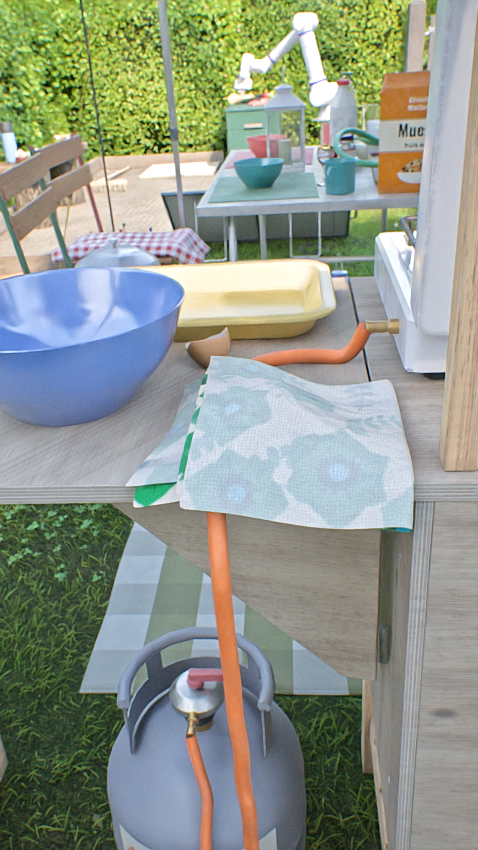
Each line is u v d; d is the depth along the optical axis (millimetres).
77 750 1251
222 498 465
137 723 945
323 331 725
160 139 7789
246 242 4416
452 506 477
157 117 7564
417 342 572
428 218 481
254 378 542
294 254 4071
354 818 1114
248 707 937
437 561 499
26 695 1365
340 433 497
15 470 516
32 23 6878
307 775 1182
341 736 1232
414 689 557
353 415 526
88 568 1690
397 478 463
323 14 6974
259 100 6879
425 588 510
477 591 508
